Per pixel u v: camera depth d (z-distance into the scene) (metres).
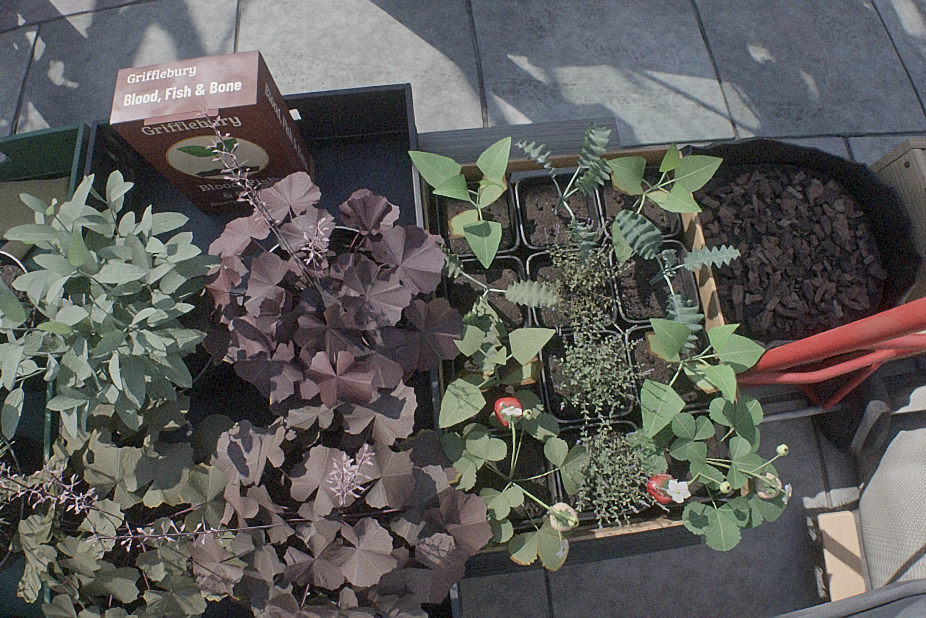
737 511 0.468
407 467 0.429
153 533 0.405
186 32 1.297
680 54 1.292
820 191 0.877
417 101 1.241
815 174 0.905
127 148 0.662
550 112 1.235
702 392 0.560
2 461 0.485
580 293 0.562
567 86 1.257
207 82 0.491
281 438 0.421
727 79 1.274
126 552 0.464
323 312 0.471
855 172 0.861
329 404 0.453
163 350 0.389
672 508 0.570
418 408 0.623
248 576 0.413
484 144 0.734
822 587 0.946
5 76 1.263
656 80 1.267
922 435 0.813
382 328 0.467
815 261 0.859
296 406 0.467
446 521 0.448
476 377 0.528
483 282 0.591
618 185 0.578
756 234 0.866
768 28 1.328
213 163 0.573
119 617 0.392
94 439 0.443
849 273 0.842
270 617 0.393
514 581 0.952
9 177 0.677
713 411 0.508
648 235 0.527
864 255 0.846
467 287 0.590
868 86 1.284
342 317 0.446
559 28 1.307
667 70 1.277
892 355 0.750
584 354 0.543
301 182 0.502
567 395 0.524
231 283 0.470
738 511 0.469
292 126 0.612
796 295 0.833
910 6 1.382
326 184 0.705
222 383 0.607
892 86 1.288
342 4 1.323
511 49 1.286
